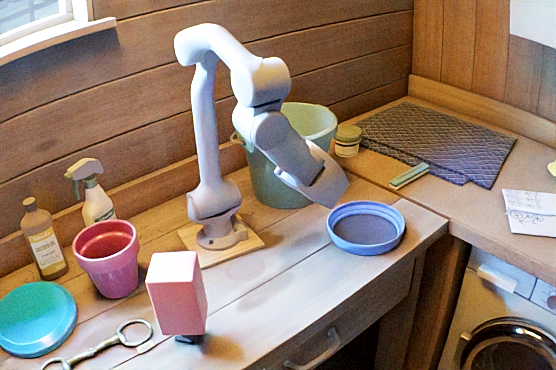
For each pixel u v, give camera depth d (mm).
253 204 1235
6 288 955
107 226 976
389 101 1821
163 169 1234
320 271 997
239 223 1099
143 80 1112
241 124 735
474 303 1246
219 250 1055
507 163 1362
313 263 1021
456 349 1321
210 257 1039
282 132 738
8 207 975
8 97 888
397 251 1039
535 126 1473
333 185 867
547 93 1404
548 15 1083
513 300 1128
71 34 900
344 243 1030
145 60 1095
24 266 1029
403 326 1294
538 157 1389
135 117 1135
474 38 1560
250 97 677
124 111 1108
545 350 1019
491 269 1148
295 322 874
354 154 1435
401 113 1685
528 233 1042
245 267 1020
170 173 1240
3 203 962
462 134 1521
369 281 962
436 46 1707
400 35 1719
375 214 1156
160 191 1239
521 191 1186
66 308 874
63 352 802
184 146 1267
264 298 934
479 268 1158
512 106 1536
